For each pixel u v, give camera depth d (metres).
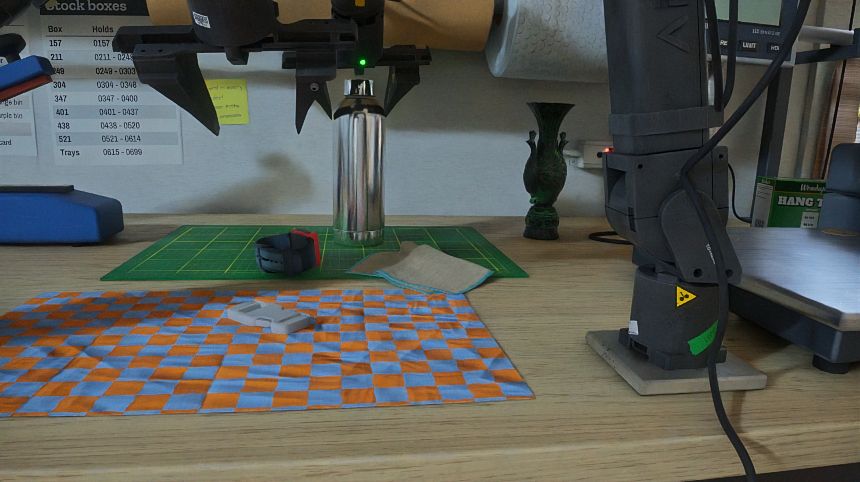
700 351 0.367
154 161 0.955
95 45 0.900
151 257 0.643
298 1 0.709
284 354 0.395
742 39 0.681
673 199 0.332
